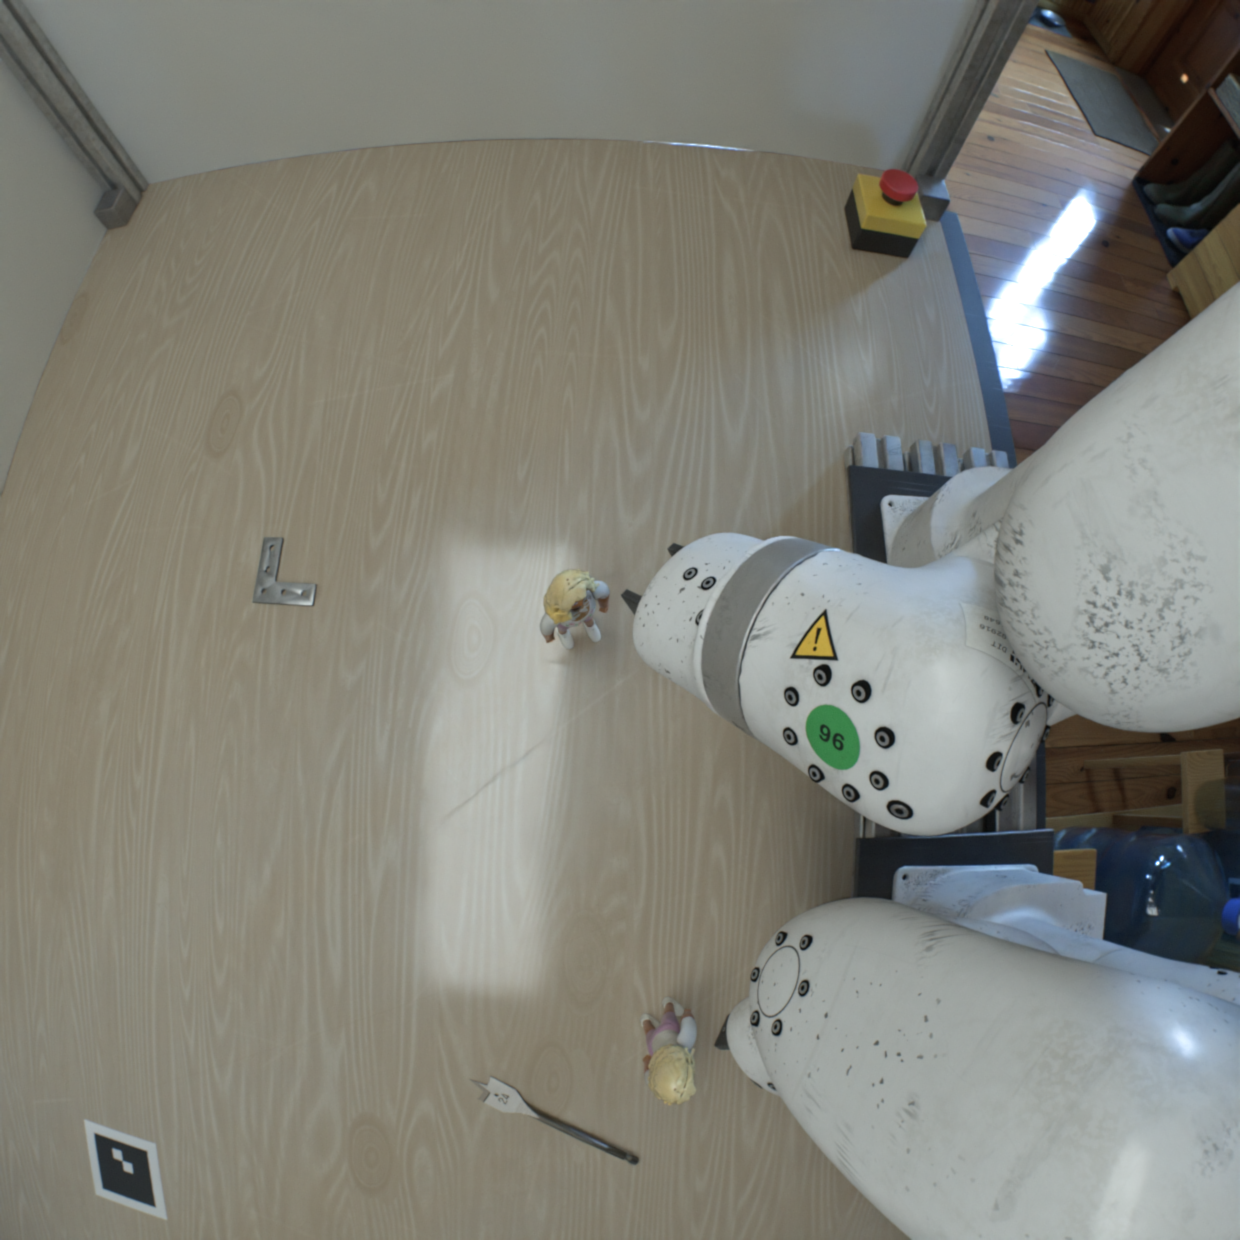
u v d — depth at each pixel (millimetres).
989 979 121
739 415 562
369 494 543
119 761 489
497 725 501
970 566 198
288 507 540
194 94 528
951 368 579
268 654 512
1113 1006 97
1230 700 91
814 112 579
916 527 438
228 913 464
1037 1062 95
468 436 555
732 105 584
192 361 577
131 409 566
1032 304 1573
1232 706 92
